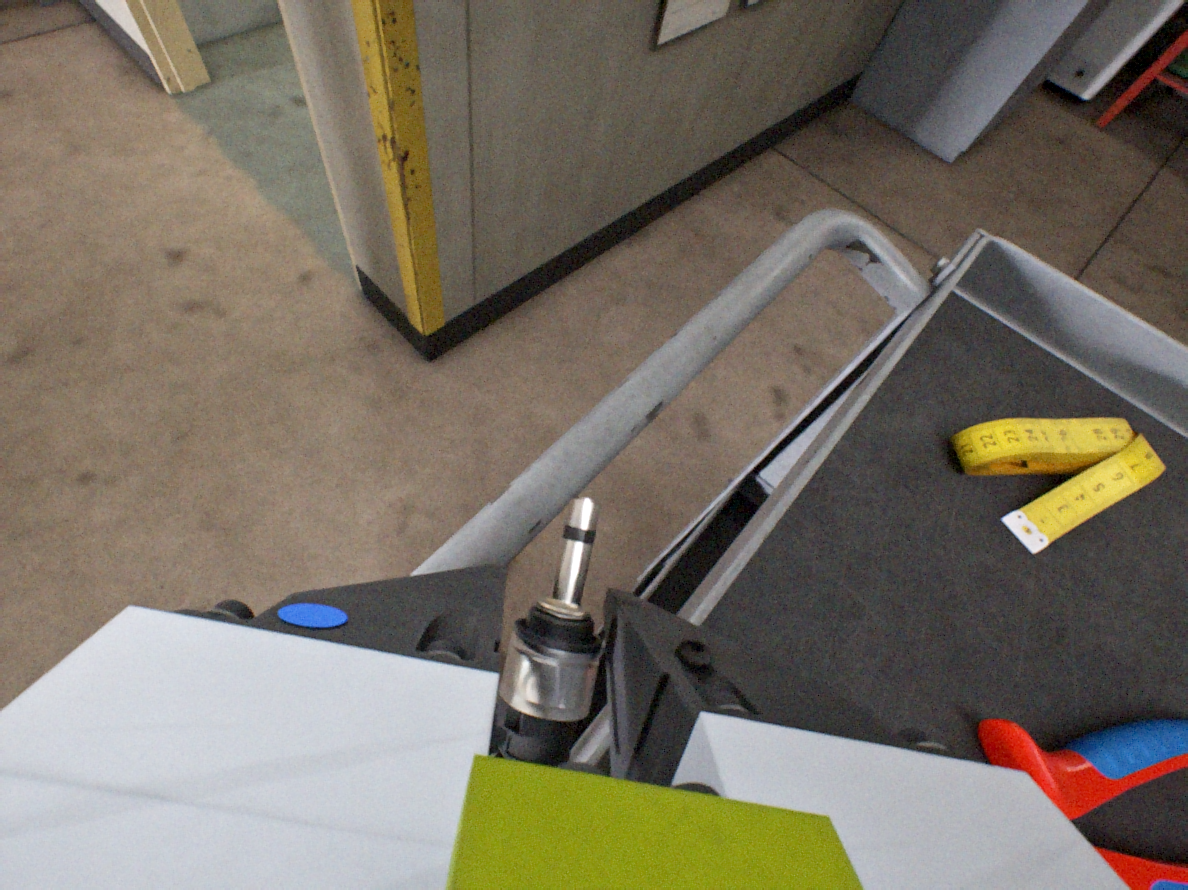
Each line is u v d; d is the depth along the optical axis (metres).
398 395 1.241
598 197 1.312
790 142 1.876
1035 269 0.324
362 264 1.244
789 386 1.380
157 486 1.083
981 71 1.729
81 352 1.201
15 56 1.632
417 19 0.707
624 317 1.425
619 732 0.099
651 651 0.089
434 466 1.170
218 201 1.453
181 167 1.496
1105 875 0.056
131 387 1.176
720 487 1.224
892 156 1.906
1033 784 0.066
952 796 0.062
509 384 1.288
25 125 1.504
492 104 0.890
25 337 1.203
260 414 1.181
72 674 0.052
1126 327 0.311
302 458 1.145
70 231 1.352
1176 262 1.805
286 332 1.286
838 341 1.471
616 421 0.236
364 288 1.322
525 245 1.237
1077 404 0.323
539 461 0.227
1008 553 0.271
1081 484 0.275
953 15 1.702
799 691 0.085
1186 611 0.268
